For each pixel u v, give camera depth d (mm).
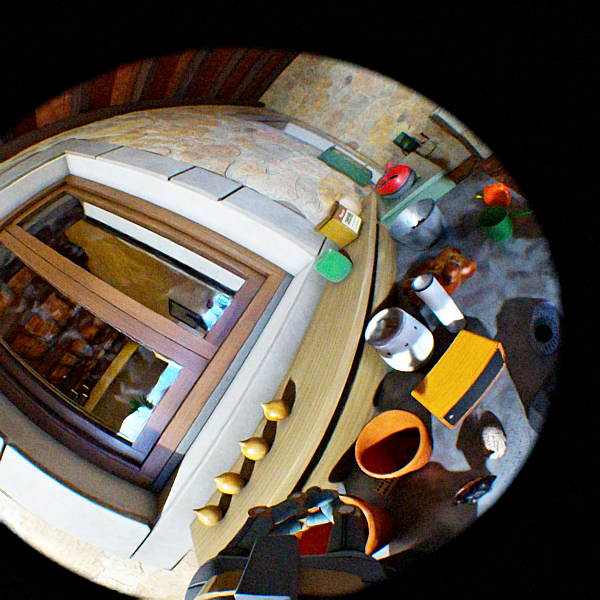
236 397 427
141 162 527
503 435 100
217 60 563
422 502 144
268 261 717
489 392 164
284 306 579
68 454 333
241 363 571
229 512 214
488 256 239
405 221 554
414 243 484
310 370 334
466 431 167
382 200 855
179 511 272
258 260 705
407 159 742
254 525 72
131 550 195
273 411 287
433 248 441
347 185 959
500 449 91
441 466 166
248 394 393
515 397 115
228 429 360
